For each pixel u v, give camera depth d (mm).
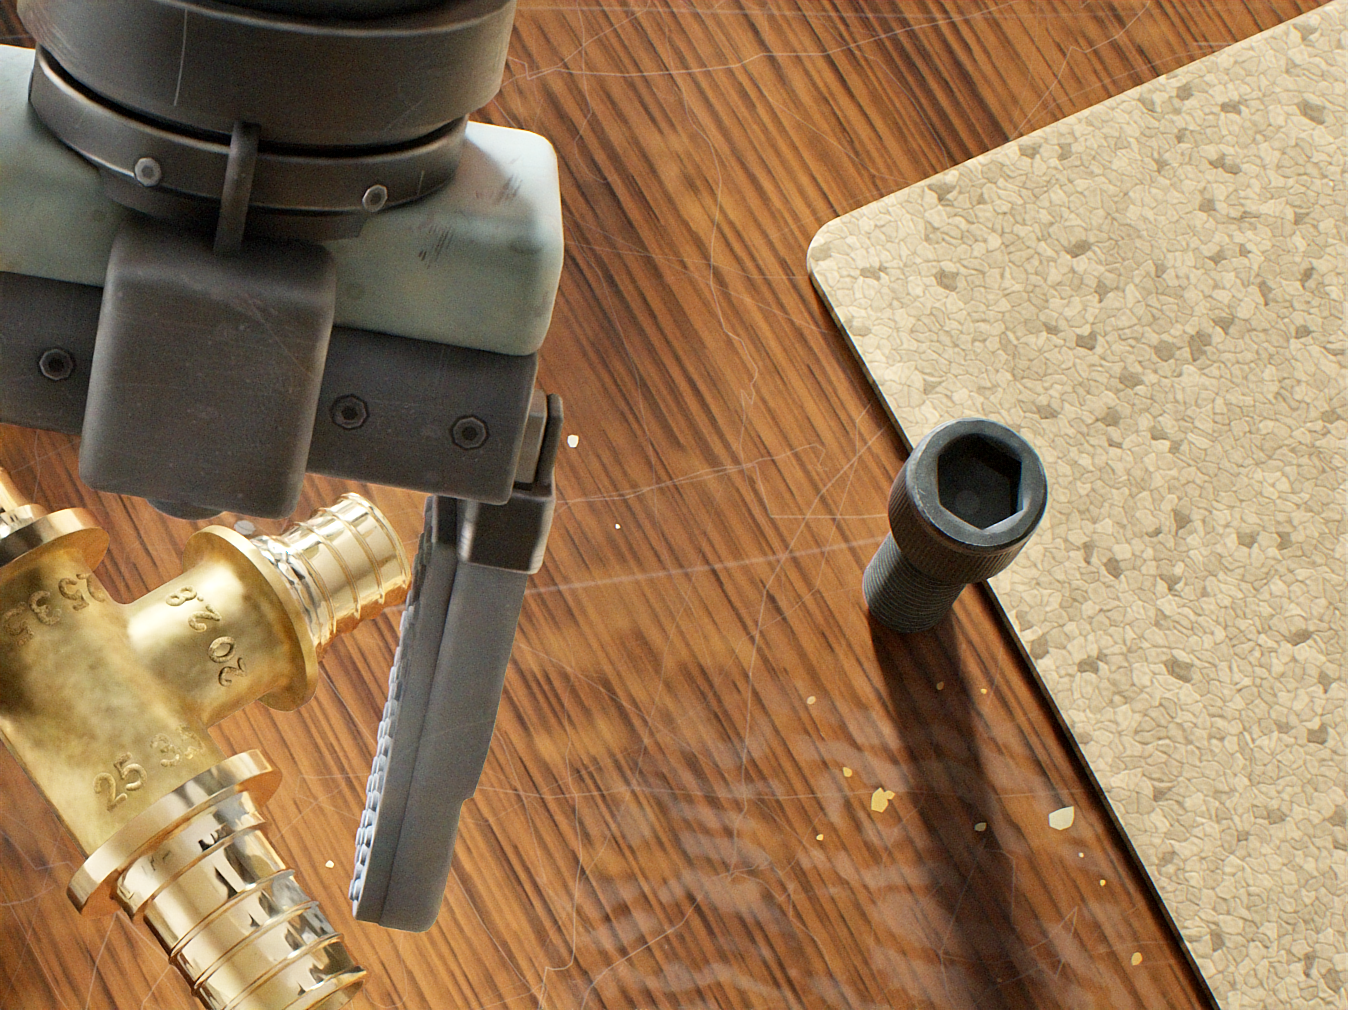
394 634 616
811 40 651
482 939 600
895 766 609
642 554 621
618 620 617
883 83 648
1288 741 607
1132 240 635
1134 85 649
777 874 603
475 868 604
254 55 386
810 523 622
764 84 648
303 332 395
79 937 600
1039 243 635
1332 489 621
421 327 412
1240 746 607
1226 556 617
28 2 405
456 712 447
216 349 397
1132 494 621
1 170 408
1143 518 619
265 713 612
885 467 625
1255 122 643
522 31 651
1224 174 640
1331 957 595
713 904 602
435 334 413
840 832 605
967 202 637
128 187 405
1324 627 613
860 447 627
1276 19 653
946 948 599
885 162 643
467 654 442
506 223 407
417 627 443
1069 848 605
